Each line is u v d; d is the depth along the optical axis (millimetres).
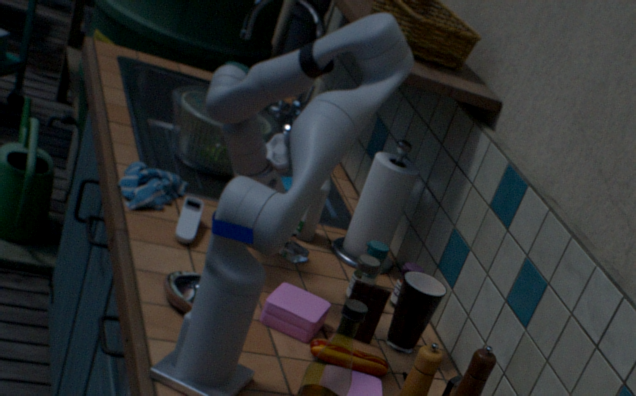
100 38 2963
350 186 2531
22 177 3159
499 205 1881
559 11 1830
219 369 1518
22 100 4166
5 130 3993
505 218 1855
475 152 1989
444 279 2042
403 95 2337
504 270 1836
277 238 1399
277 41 3386
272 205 1390
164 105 2702
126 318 1650
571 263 1649
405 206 2132
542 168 1817
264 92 1704
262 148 1866
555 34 1833
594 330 1572
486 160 1945
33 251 3274
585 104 1720
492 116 2005
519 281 1785
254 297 1473
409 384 1691
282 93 1703
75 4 4226
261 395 1599
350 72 2657
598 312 1568
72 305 2517
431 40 1936
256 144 1843
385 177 2058
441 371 1918
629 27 1635
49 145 4043
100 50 2597
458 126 2067
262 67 1696
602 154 1659
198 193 2119
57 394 2591
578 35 1765
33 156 3089
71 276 2599
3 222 3218
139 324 1622
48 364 2889
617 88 1644
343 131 1509
